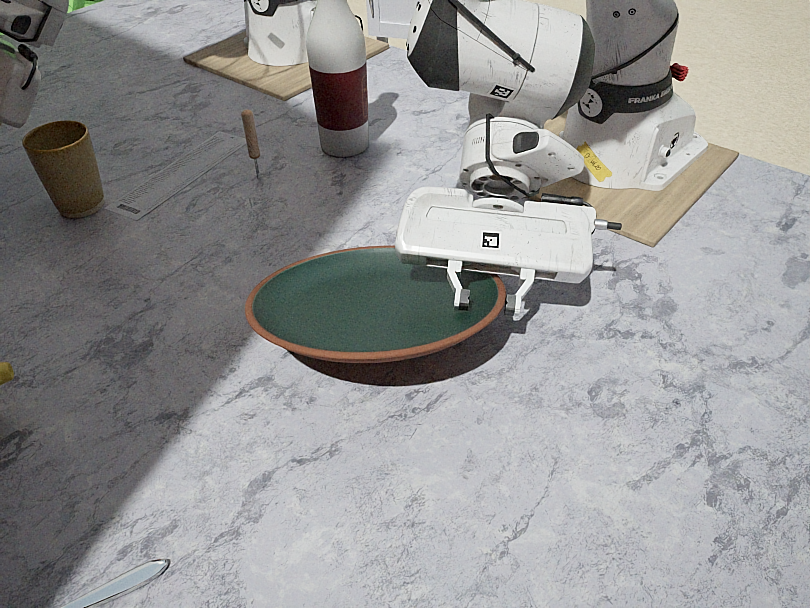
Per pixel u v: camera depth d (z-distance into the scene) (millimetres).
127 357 806
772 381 754
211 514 656
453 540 630
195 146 1148
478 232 760
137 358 805
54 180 960
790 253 908
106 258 940
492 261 751
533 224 764
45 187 979
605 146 984
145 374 786
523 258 749
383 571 611
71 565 623
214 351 809
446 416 732
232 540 636
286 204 1020
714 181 1026
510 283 881
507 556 618
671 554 615
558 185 1019
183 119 1216
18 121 896
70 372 792
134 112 1240
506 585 599
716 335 806
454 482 674
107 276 913
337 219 990
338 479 680
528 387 757
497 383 763
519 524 640
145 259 936
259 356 802
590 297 858
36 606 597
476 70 708
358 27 1008
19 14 870
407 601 591
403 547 627
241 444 713
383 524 644
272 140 1155
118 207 1026
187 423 735
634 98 933
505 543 627
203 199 1036
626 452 693
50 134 991
